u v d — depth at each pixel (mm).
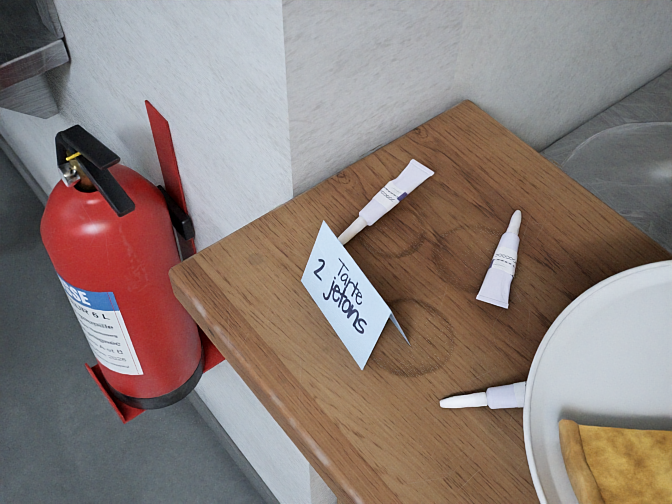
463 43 773
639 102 1090
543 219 729
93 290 1015
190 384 1273
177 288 695
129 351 1131
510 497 572
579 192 749
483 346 648
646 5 969
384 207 718
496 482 578
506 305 651
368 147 784
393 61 721
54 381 1869
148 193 1004
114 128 1179
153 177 1139
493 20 780
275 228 723
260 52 659
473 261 700
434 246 710
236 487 1713
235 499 1697
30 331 1953
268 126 722
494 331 656
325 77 675
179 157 989
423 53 742
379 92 738
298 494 1425
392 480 579
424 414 611
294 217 731
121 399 1267
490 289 661
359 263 699
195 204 1035
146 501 1695
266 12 616
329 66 670
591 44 943
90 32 1031
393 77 737
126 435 1786
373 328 611
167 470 1736
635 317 536
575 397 500
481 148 784
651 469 448
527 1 797
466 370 634
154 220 1001
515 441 598
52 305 1999
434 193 748
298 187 753
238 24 667
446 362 639
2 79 1124
